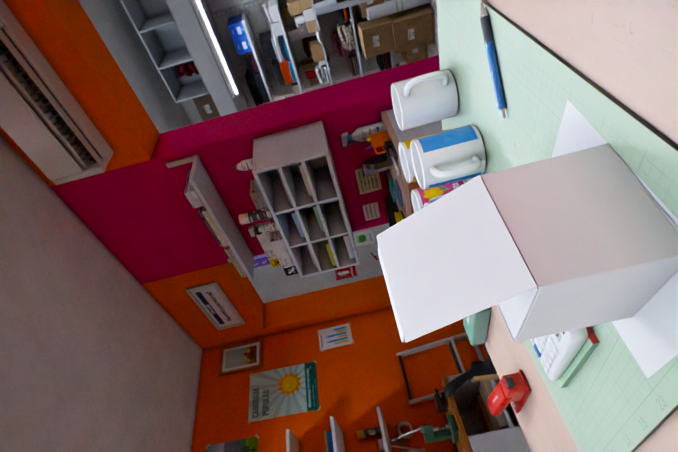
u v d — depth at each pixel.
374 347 3.477
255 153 2.246
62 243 2.428
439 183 0.640
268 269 4.388
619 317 0.349
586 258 0.279
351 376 3.349
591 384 0.462
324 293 3.866
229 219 2.672
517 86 0.461
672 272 0.288
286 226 2.619
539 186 0.319
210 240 2.888
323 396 3.289
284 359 3.600
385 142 2.143
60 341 2.231
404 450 2.868
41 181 2.386
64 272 2.386
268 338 3.789
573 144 0.378
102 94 2.086
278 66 4.407
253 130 2.333
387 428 3.010
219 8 4.245
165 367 3.185
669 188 0.278
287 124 2.318
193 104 4.939
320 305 3.783
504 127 0.524
